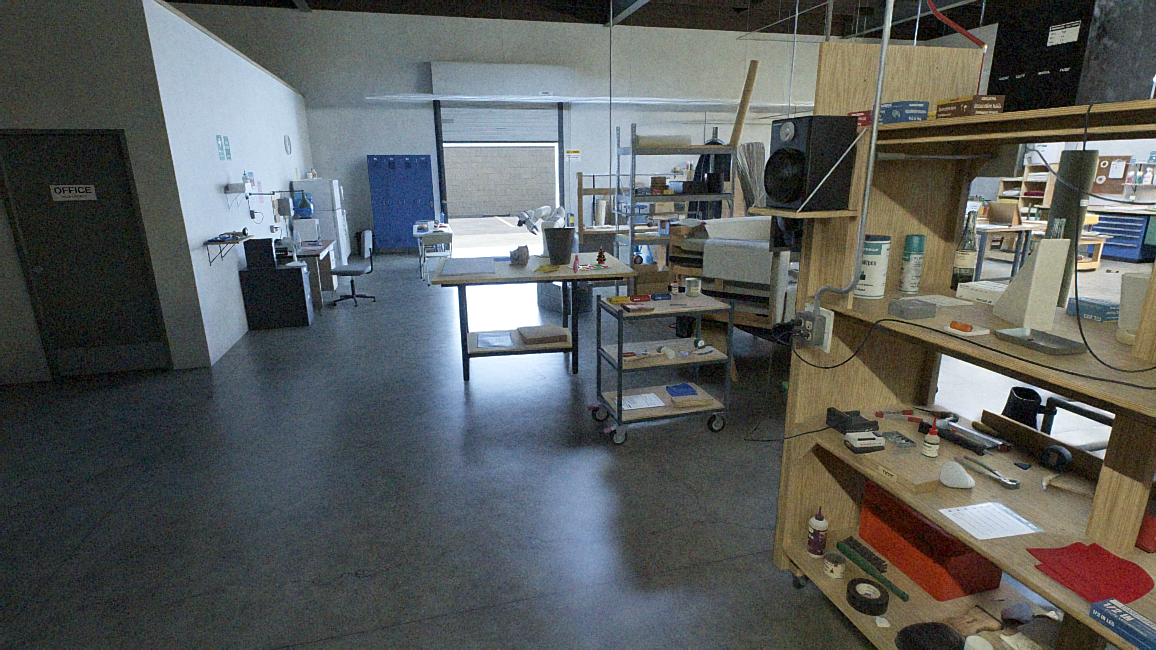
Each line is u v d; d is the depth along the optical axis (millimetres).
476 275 4505
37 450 3726
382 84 11471
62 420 4173
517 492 3178
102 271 4902
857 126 1900
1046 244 1557
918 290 2105
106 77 4552
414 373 5040
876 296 2015
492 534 2817
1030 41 1534
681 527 2853
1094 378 1253
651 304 3669
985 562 2050
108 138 4679
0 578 2553
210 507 3072
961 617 1949
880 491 2276
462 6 11443
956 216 2166
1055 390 1319
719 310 3588
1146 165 10223
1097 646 1528
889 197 2108
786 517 2321
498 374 4990
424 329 6411
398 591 2445
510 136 12283
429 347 5765
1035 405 2815
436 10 11343
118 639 2212
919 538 2096
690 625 2245
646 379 4831
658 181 6446
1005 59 1599
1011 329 1563
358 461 3536
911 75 2005
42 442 3836
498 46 11843
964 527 1565
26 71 4416
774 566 2568
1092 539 1511
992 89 1640
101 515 3012
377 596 2418
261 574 2558
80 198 4730
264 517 2977
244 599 2410
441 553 2682
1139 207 9973
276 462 3536
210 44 5993
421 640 2190
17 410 4358
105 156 4704
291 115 9841
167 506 3086
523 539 2776
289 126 9601
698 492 3156
